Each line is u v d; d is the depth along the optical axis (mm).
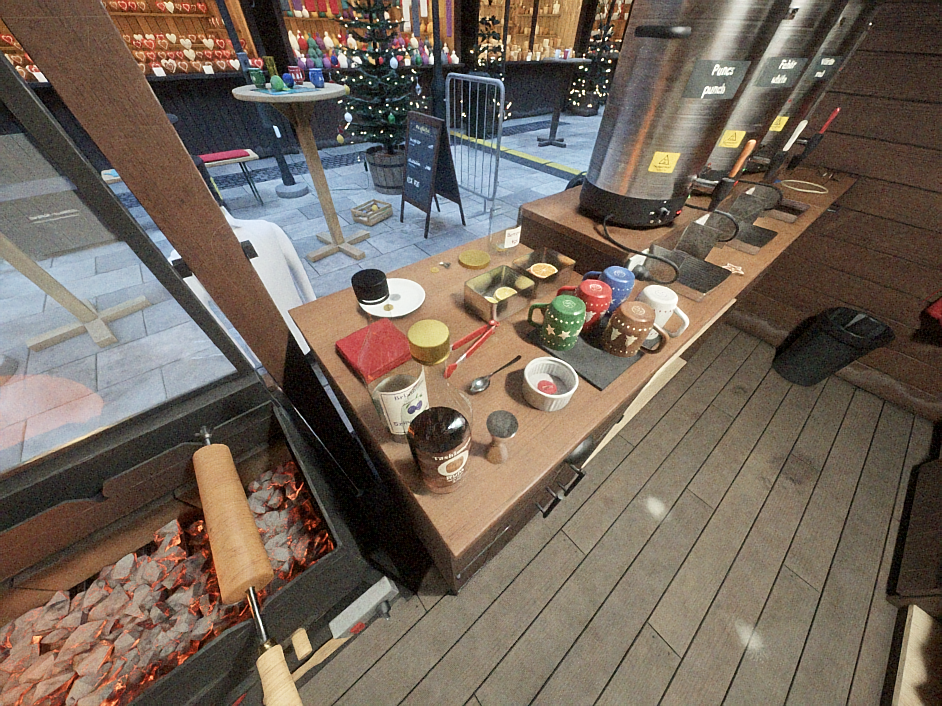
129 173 400
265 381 701
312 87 1990
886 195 1403
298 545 541
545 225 804
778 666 988
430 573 1143
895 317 1554
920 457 1494
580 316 538
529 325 654
